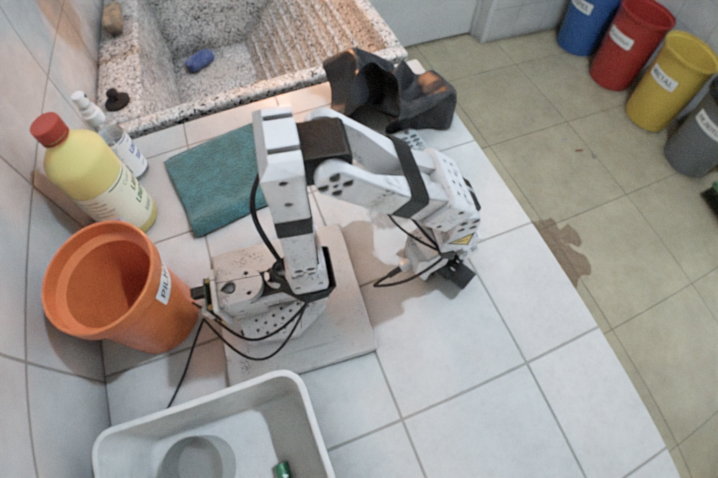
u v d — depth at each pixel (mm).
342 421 375
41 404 285
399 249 467
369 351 401
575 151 1661
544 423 369
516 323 421
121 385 390
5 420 236
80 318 330
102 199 398
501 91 1847
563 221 1487
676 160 1588
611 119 1761
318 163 205
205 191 504
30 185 371
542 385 388
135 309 302
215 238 477
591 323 418
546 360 400
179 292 385
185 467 346
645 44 1581
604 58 1775
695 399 1140
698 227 1466
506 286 442
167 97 820
